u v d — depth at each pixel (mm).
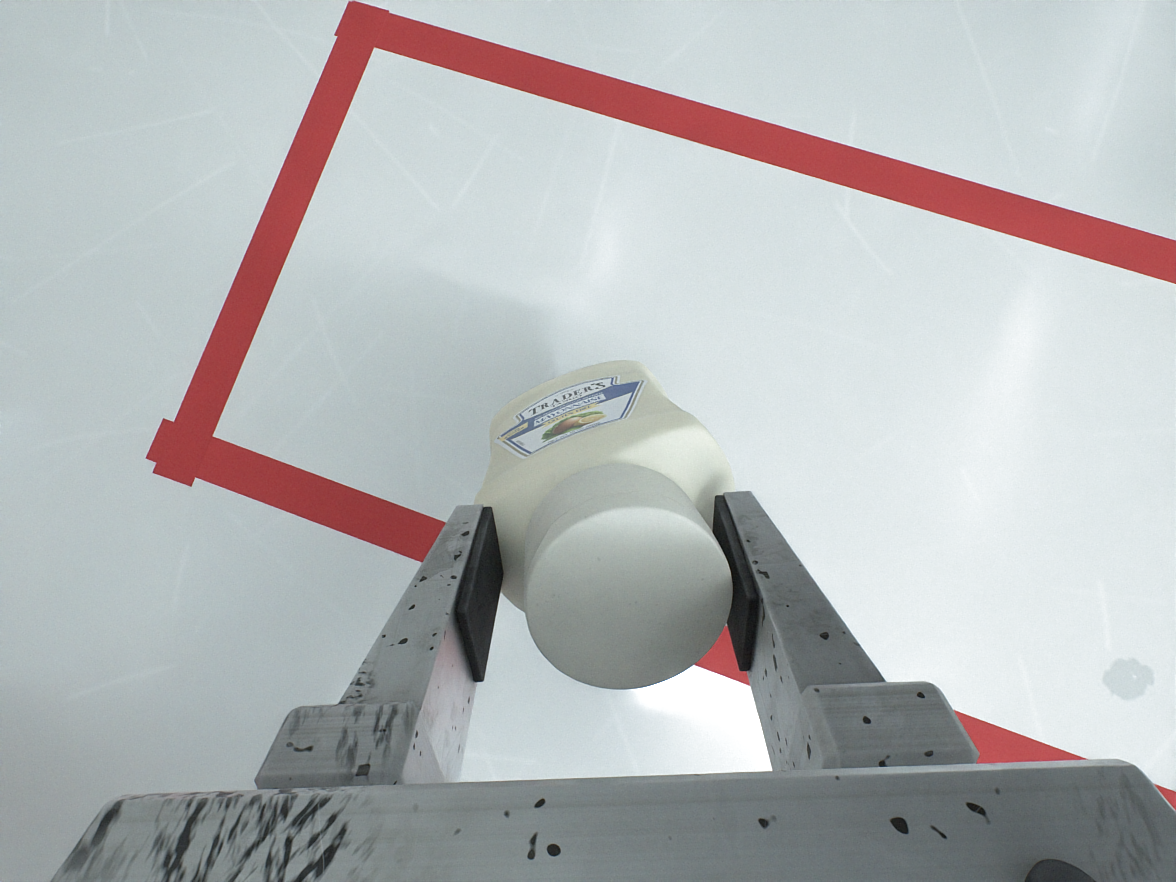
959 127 371
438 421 360
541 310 367
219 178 386
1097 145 366
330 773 71
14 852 339
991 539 339
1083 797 54
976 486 343
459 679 103
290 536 355
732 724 332
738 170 373
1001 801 55
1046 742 325
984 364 352
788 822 54
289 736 75
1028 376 350
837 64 379
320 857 54
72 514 362
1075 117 369
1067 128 368
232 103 393
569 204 375
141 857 55
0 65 403
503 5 394
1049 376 349
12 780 344
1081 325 352
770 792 57
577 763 333
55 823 340
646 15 389
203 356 371
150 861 54
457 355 365
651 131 379
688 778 59
